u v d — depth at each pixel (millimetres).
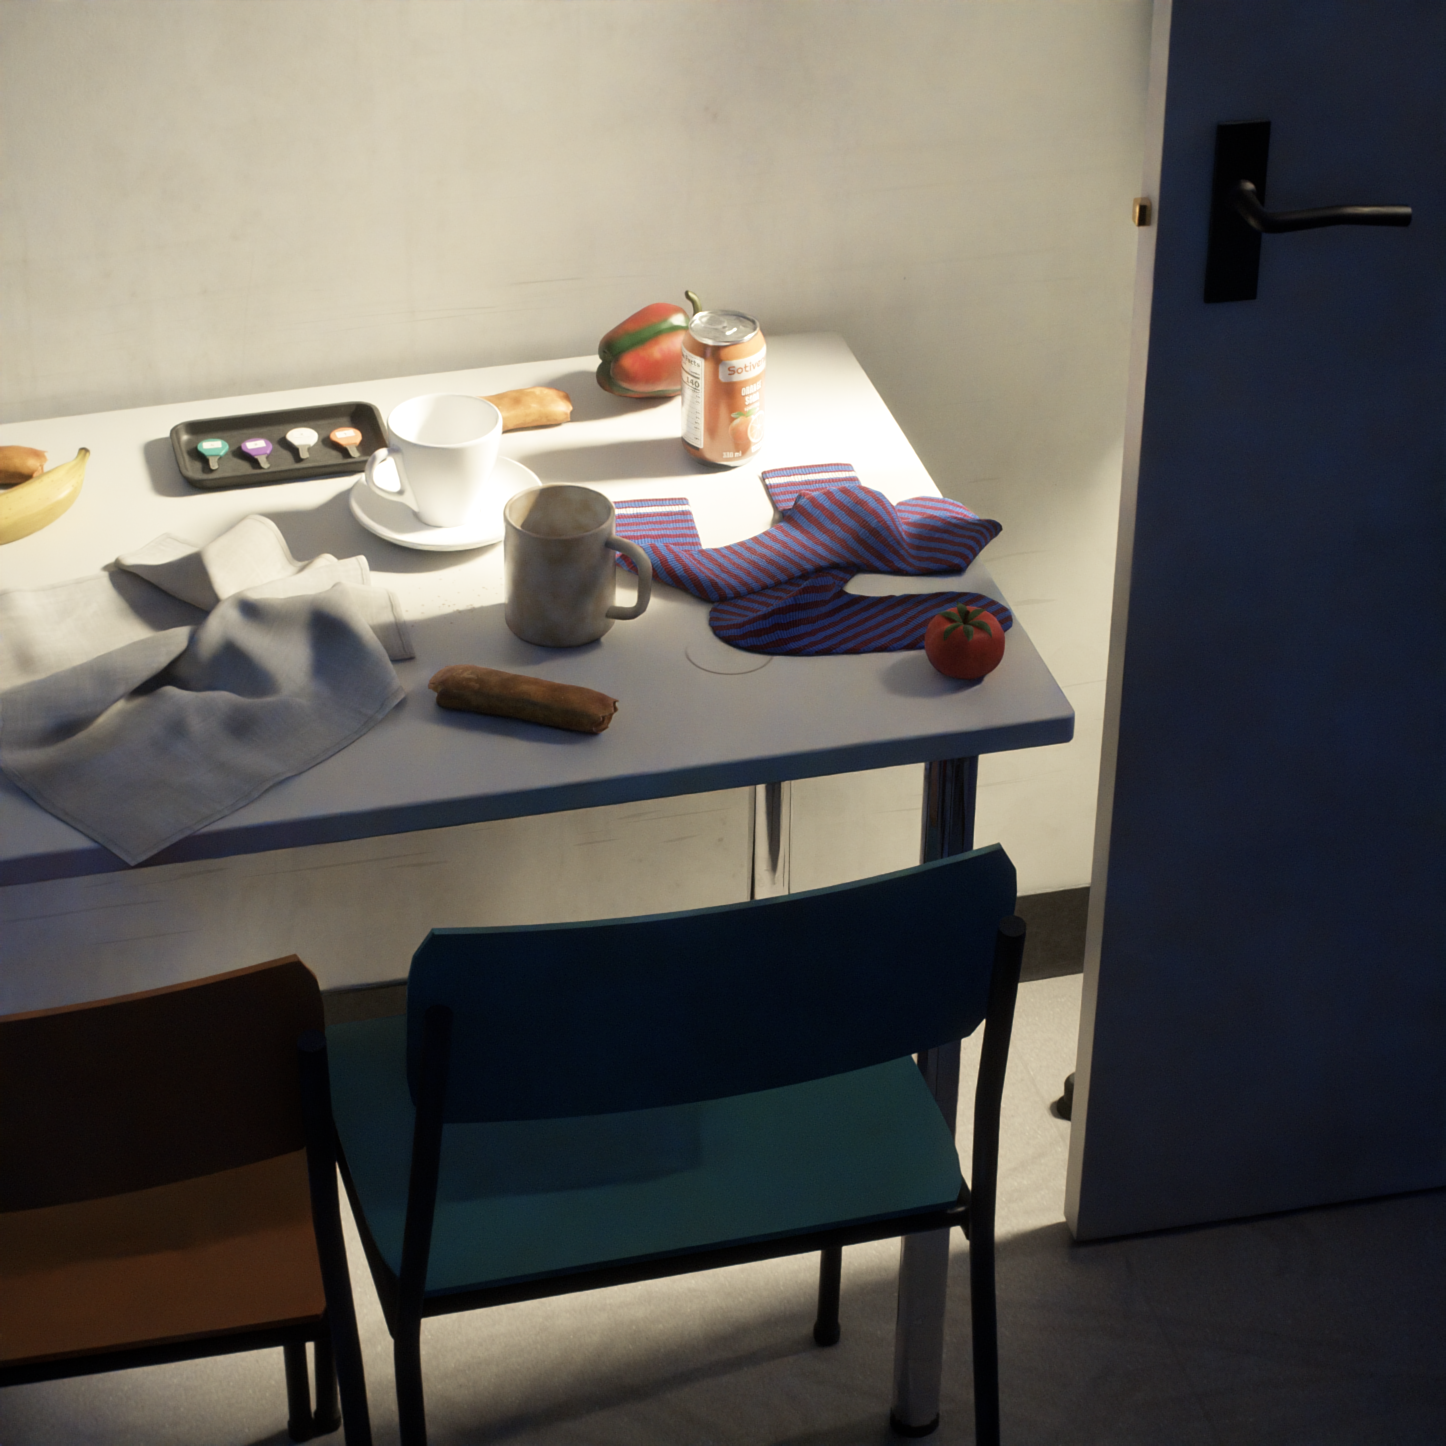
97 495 3013
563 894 3536
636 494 3019
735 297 3244
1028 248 3289
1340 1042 3331
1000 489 3416
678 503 3001
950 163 3226
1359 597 3074
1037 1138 3525
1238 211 2843
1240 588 3044
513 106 3097
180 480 3033
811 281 3254
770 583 2895
